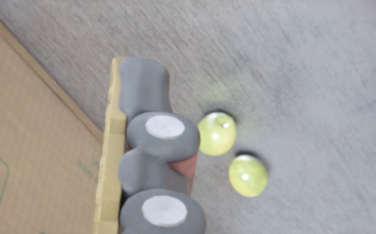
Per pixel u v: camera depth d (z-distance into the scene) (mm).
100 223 133
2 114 391
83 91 449
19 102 406
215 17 402
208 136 439
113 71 179
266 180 469
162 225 133
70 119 445
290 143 469
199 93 443
